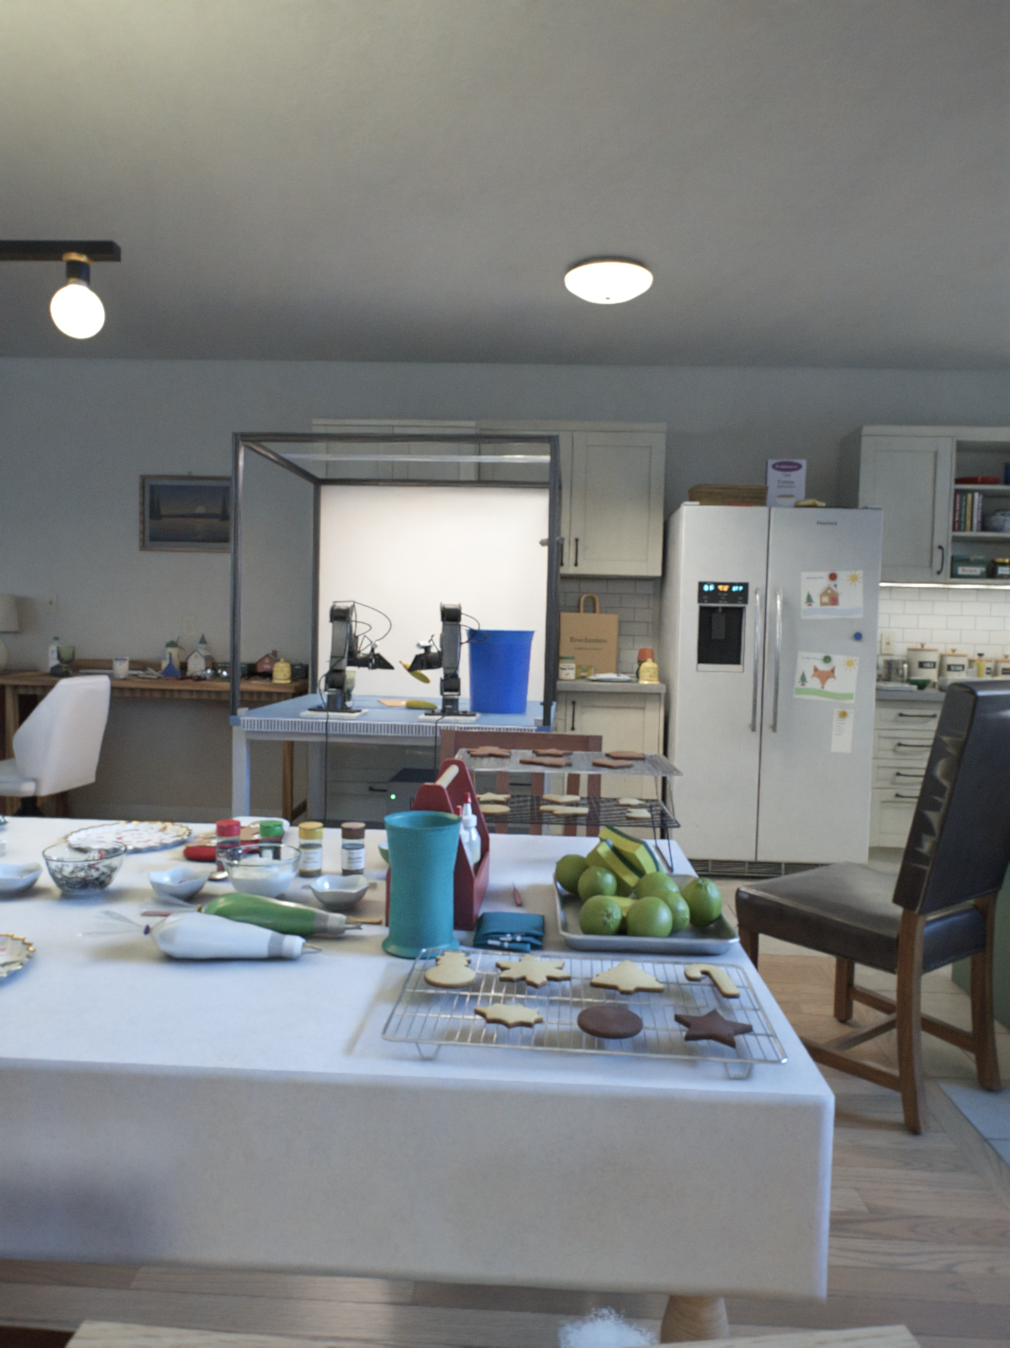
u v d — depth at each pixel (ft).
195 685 15.153
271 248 11.751
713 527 14.133
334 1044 3.117
